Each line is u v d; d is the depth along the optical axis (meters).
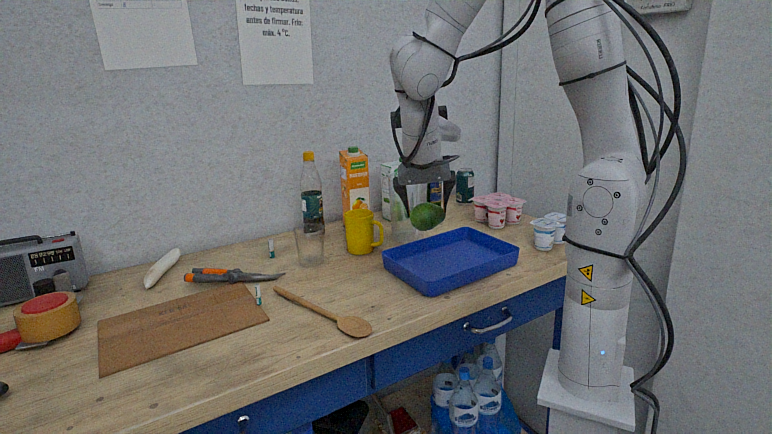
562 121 1.505
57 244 1.007
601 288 0.632
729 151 1.039
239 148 1.267
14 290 0.984
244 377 0.742
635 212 0.587
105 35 1.046
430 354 1.021
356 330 0.856
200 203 1.243
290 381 0.771
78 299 0.987
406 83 0.702
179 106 1.163
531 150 1.641
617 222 0.595
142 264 1.189
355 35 1.380
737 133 1.020
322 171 1.420
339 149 1.435
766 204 0.995
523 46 1.595
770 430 1.059
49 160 1.043
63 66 1.019
